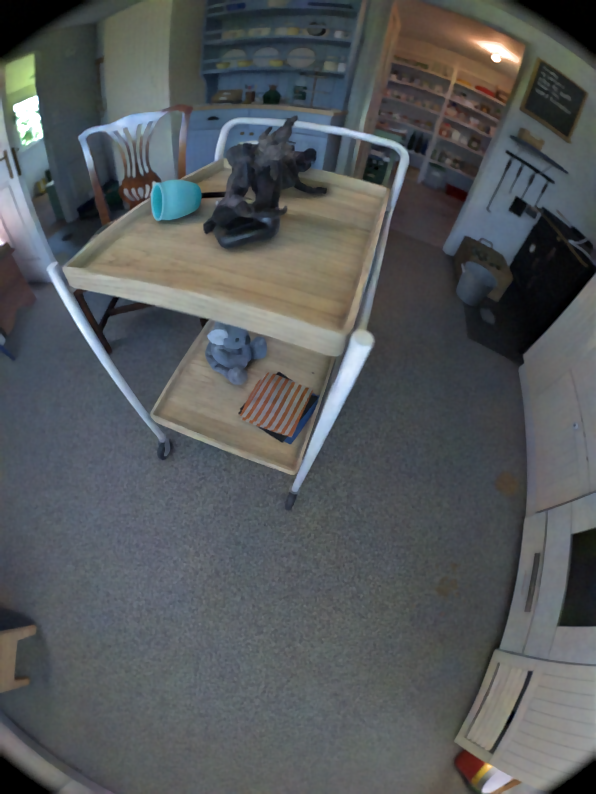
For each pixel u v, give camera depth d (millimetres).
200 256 377
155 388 1108
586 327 812
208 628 732
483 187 1331
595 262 836
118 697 512
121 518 859
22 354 1100
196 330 1265
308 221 454
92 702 459
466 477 1076
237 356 859
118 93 811
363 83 968
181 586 788
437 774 365
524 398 1300
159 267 360
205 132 1208
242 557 865
